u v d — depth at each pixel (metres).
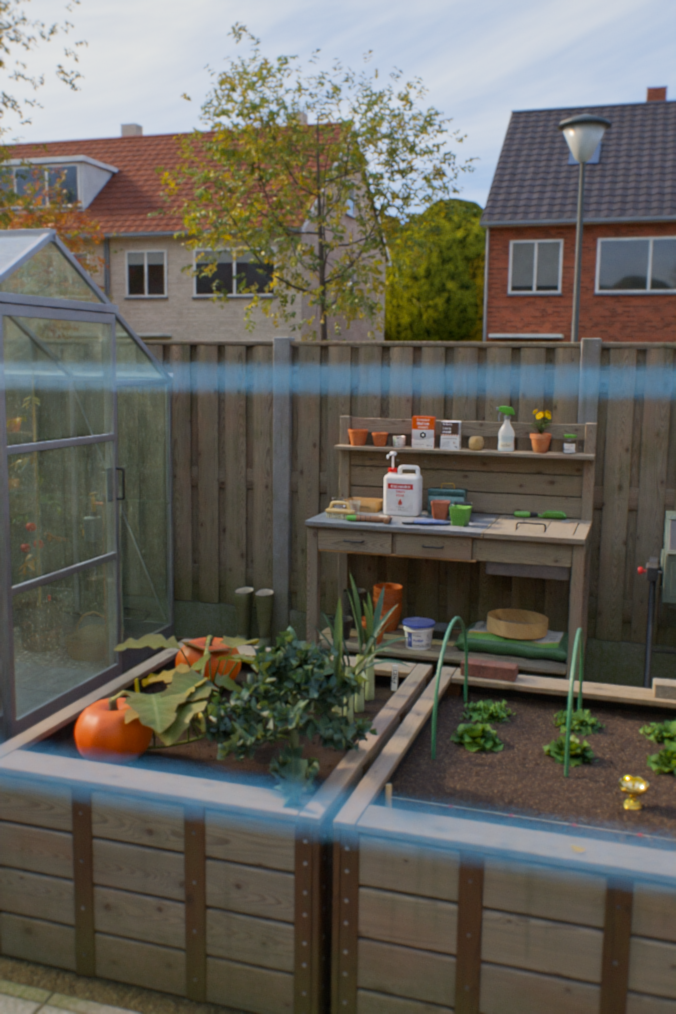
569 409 5.162
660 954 2.207
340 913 2.437
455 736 3.163
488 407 5.292
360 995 2.457
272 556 5.802
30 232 4.522
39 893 2.728
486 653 4.968
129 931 2.650
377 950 2.426
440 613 5.561
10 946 2.784
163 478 5.958
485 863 2.308
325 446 5.643
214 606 5.971
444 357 5.331
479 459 5.270
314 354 5.558
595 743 3.110
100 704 2.928
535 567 4.731
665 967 2.207
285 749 2.659
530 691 3.437
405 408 5.435
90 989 2.654
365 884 2.414
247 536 5.870
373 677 3.479
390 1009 2.436
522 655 4.874
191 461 5.920
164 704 2.794
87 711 2.891
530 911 2.289
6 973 2.719
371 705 3.438
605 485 5.156
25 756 2.771
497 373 5.254
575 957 2.270
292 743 2.729
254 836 2.492
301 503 5.701
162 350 5.853
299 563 5.754
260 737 2.617
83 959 2.702
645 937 2.229
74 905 2.688
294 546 5.784
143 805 2.583
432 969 2.386
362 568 5.637
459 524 4.861
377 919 2.415
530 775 2.868
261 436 5.723
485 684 3.484
